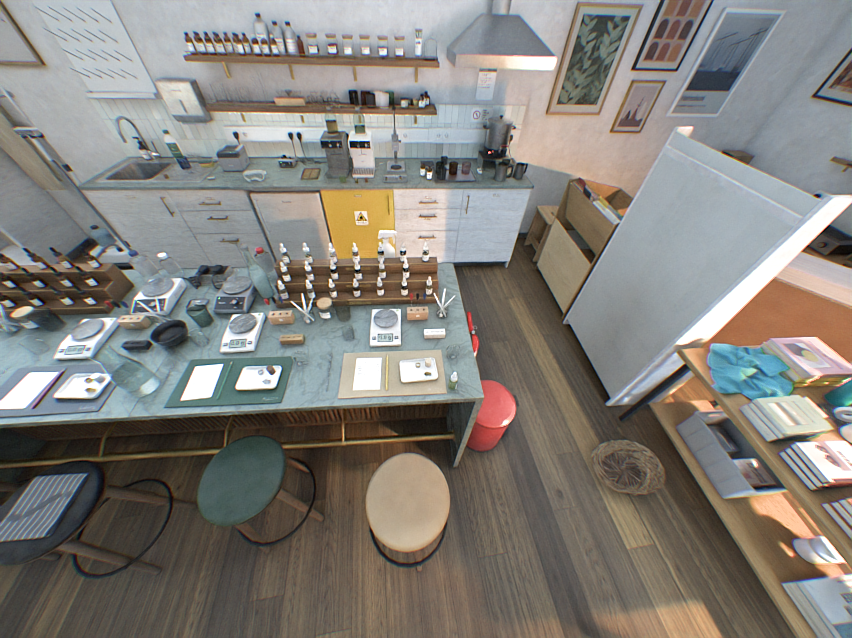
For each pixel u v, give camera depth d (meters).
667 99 2.644
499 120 2.443
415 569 1.478
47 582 1.407
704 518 1.663
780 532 1.447
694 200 1.439
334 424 1.967
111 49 2.141
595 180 3.148
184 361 1.210
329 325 1.365
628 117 2.708
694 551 1.560
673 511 1.682
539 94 2.546
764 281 1.259
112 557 1.229
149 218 2.483
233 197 2.406
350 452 1.849
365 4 2.079
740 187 1.236
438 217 2.672
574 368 2.327
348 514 1.627
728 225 1.294
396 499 1.124
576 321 2.447
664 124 2.794
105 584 1.408
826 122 2.443
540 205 3.315
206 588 1.409
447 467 1.806
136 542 1.518
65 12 1.994
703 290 1.410
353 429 1.948
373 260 1.477
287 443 1.630
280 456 1.220
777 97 2.697
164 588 1.405
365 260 1.475
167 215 2.475
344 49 2.133
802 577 1.333
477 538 1.571
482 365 2.321
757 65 2.508
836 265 1.901
